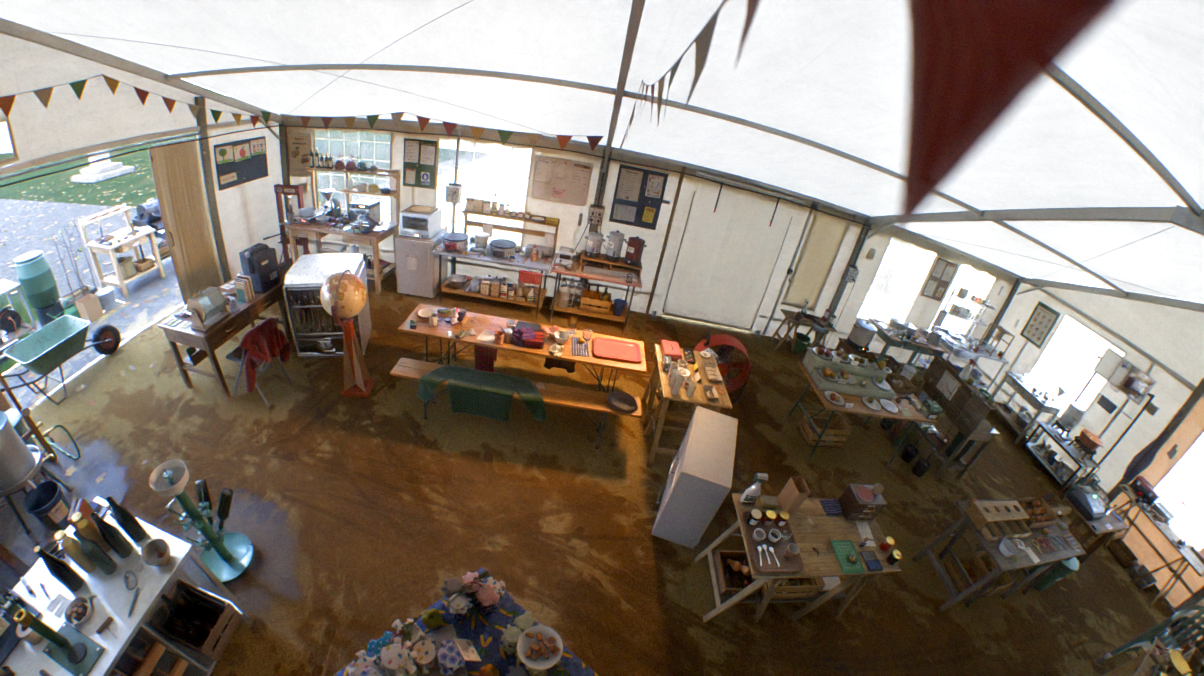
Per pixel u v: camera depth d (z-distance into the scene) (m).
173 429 2.585
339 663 1.693
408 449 3.183
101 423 2.316
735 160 4.385
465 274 5.990
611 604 2.401
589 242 5.221
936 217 3.940
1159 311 3.057
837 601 2.553
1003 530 2.319
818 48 1.762
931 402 3.632
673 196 5.342
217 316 2.888
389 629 1.951
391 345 4.356
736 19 1.733
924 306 6.005
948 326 6.179
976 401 3.541
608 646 2.149
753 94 2.582
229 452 2.618
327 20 2.055
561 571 2.554
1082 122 1.302
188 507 1.616
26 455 1.400
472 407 3.415
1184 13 0.241
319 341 3.778
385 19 2.093
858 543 2.174
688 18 1.834
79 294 3.452
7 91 1.235
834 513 2.378
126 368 2.920
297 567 2.083
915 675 2.004
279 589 1.922
